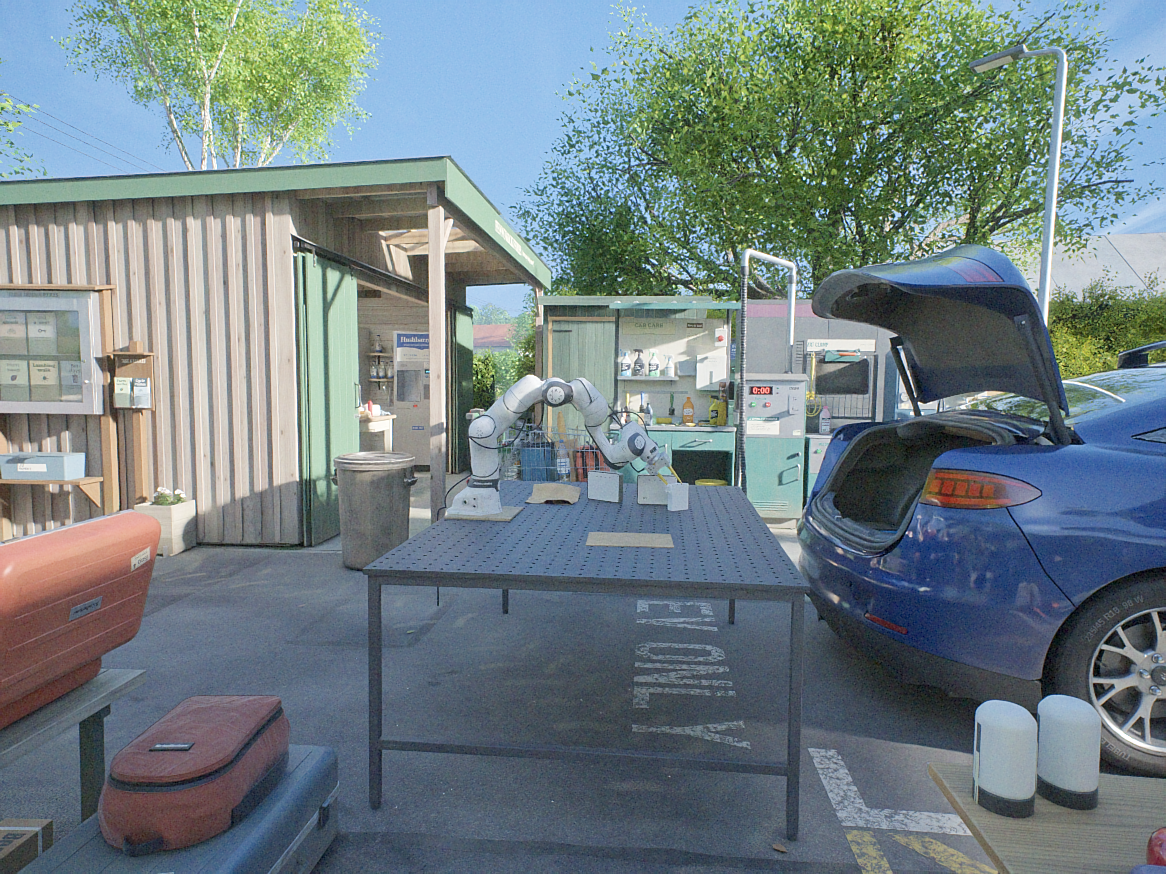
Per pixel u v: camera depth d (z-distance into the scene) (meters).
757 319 7.081
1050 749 0.977
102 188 5.316
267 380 5.457
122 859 1.615
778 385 6.373
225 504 5.564
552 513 3.092
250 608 4.157
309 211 5.649
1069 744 0.961
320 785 1.969
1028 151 12.207
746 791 2.372
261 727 1.876
